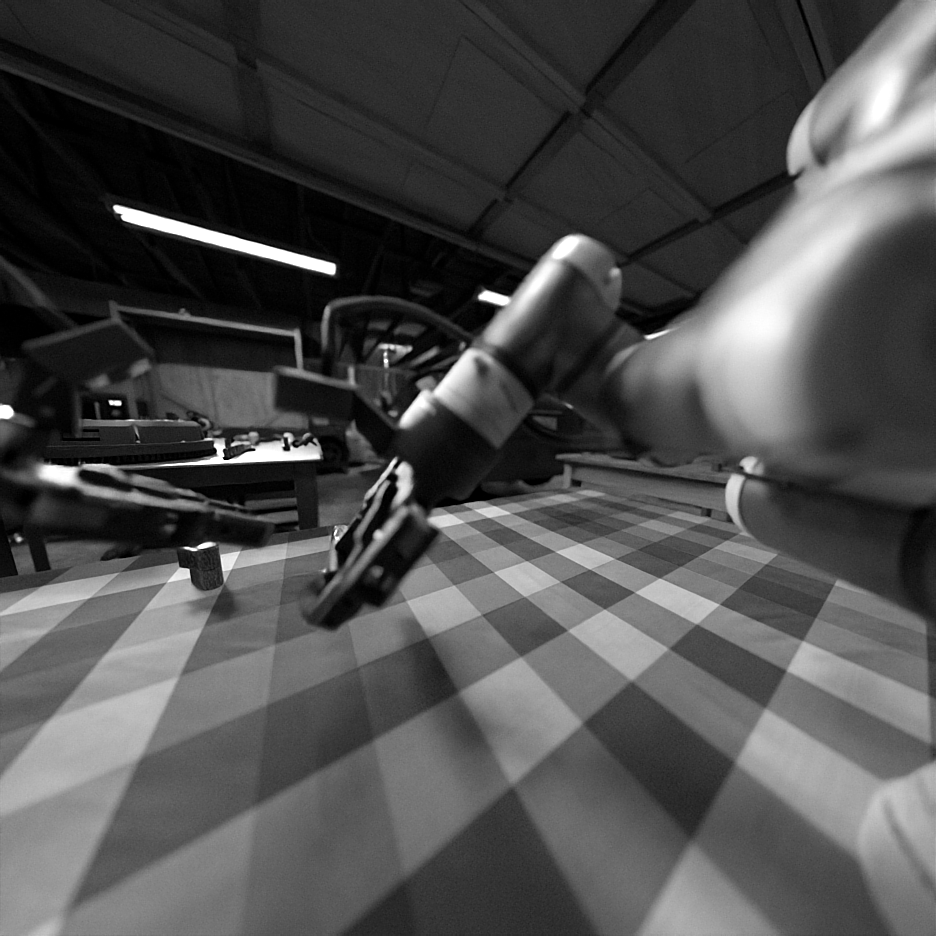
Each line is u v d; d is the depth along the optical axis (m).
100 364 0.160
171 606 0.299
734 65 1.019
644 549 0.455
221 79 1.086
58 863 0.125
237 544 0.203
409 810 0.144
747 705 0.201
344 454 5.353
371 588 0.151
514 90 1.105
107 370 0.162
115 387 2.431
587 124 1.199
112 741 0.173
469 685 0.213
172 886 0.119
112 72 1.073
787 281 0.059
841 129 0.155
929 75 0.125
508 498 0.760
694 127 1.231
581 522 0.579
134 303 2.411
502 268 2.831
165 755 0.166
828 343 0.054
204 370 2.698
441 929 0.110
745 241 1.970
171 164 1.667
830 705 0.202
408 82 1.088
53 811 0.141
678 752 0.171
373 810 0.144
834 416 0.056
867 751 0.173
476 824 0.139
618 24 0.919
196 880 0.121
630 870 0.125
